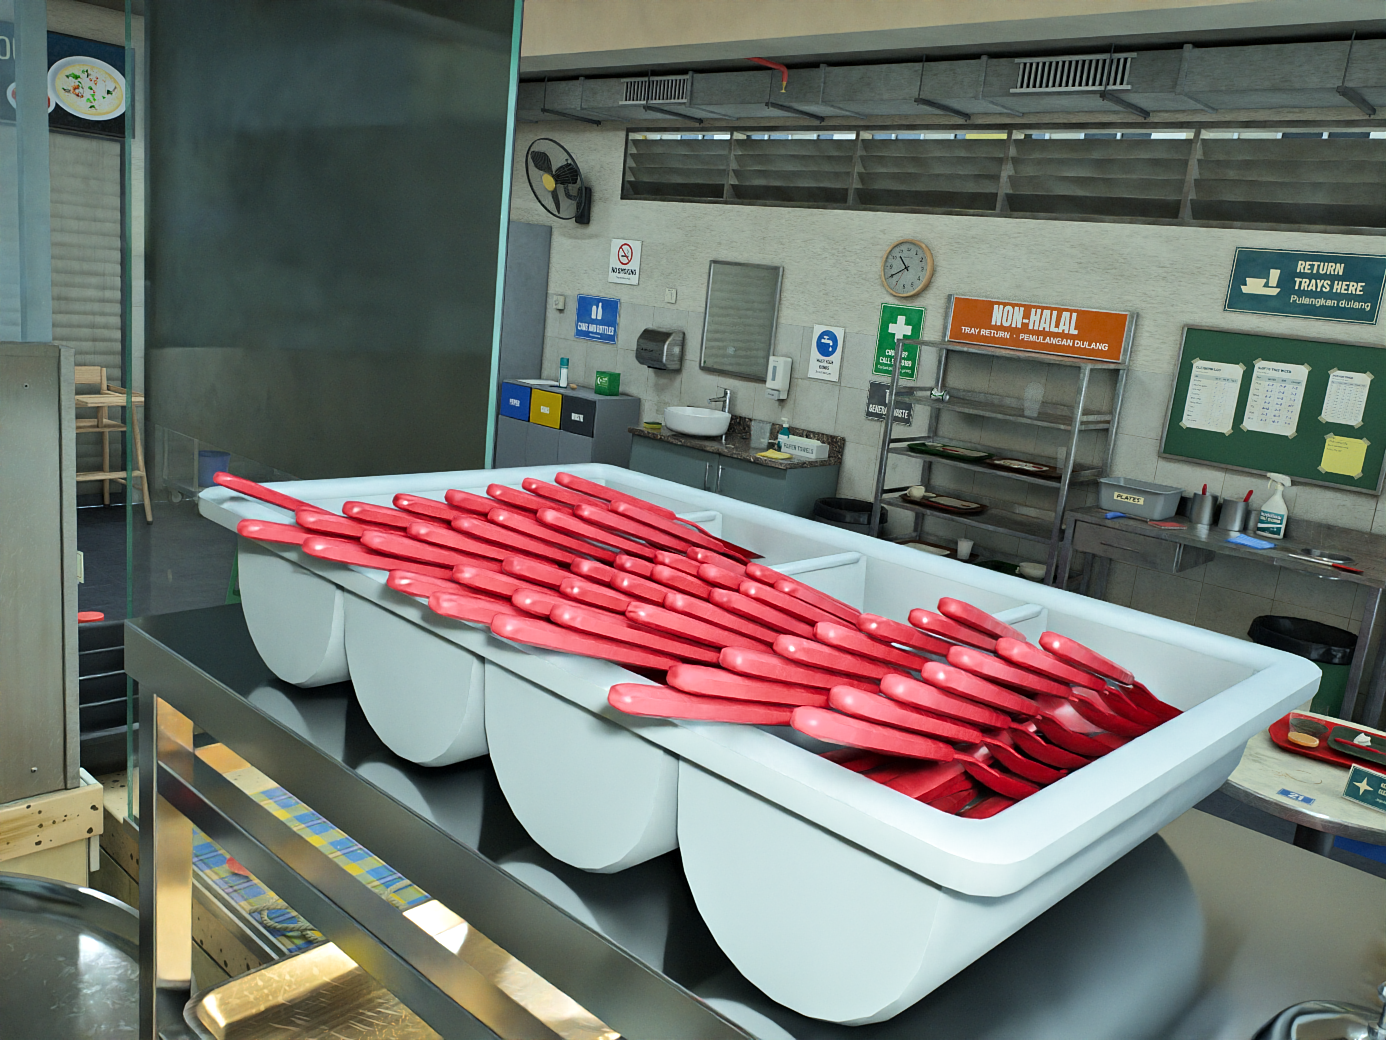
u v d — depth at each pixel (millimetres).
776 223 6557
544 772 482
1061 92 4895
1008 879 324
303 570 615
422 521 564
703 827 418
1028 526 5387
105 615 4990
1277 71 4327
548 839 484
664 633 454
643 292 7319
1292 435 4818
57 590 1545
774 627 503
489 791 544
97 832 1640
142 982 775
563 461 7384
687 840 425
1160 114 5077
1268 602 4957
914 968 358
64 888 1405
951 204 5892
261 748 613
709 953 432
